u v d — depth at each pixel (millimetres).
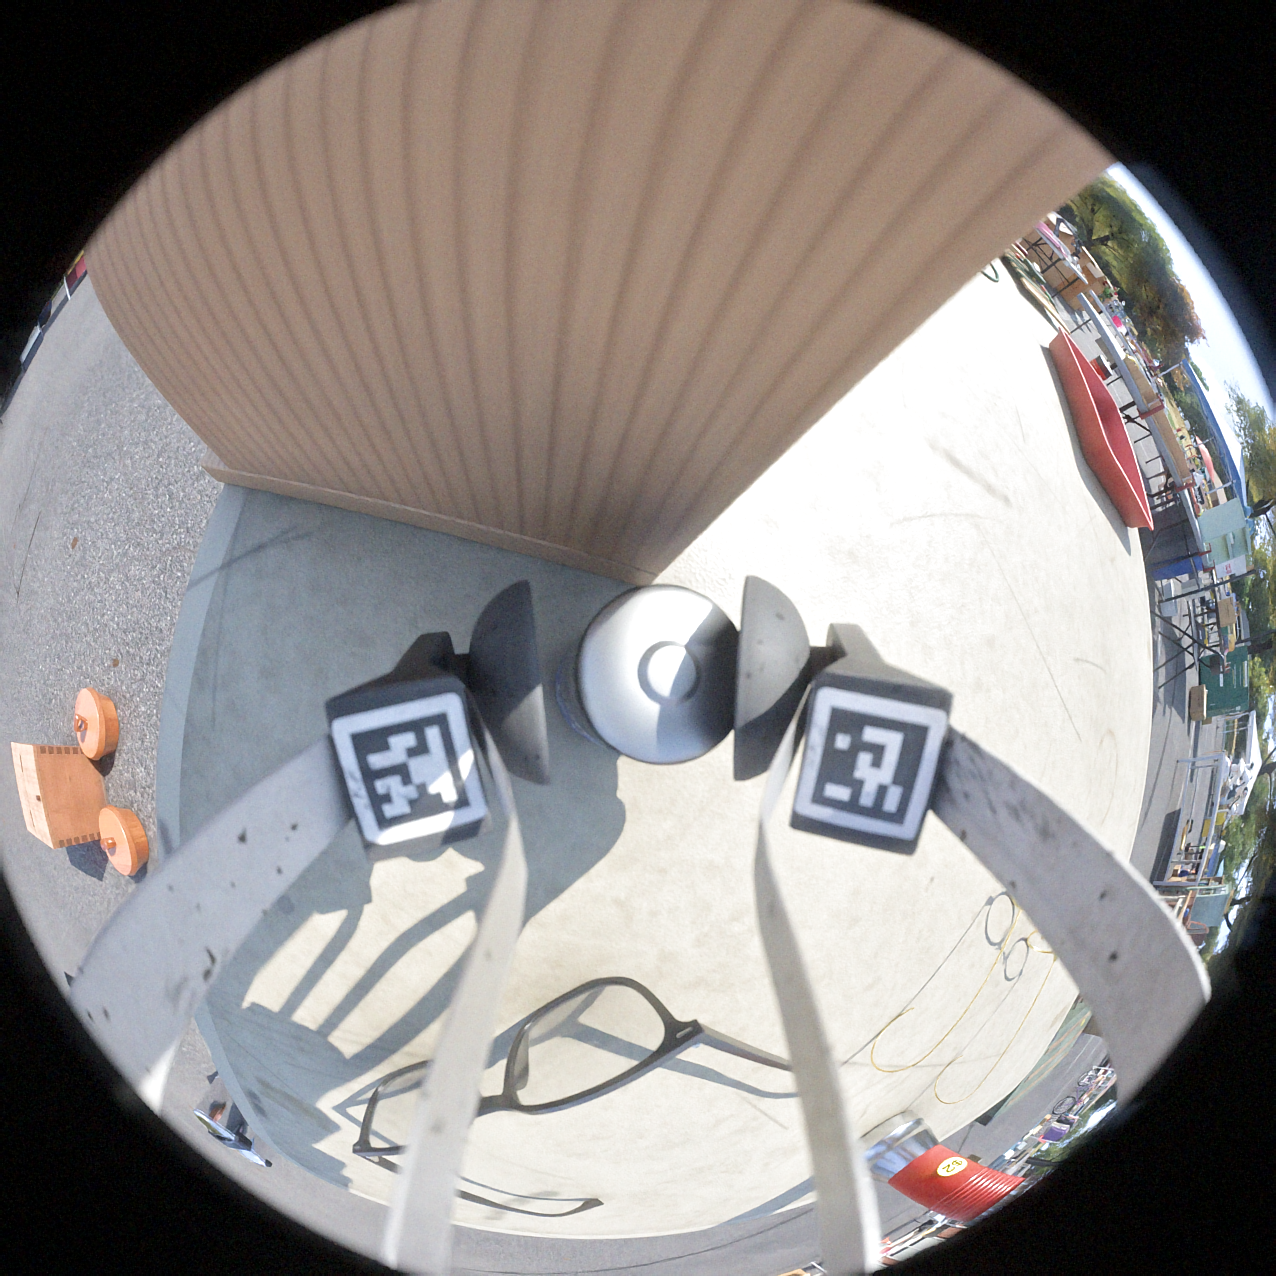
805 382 51
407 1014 110
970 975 163
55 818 249
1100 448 245
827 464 177
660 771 144
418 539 137
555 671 141
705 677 88
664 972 133
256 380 61
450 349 56
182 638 110
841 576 169
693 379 56
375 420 77
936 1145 89
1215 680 2347
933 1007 155
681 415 64
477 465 91
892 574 176
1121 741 231
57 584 507
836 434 181
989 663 185
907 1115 134
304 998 100
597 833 136
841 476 177
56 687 479
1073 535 235
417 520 130
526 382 63
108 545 615
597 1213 93
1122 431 294
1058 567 219
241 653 117
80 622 555
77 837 326
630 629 86
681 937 136
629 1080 79
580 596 146
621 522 106
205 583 116
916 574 180
